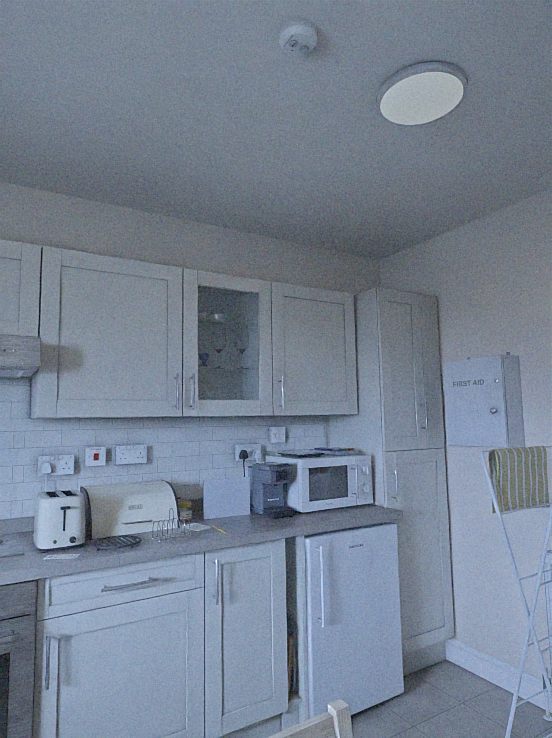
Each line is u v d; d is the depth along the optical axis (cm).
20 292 190.3
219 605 192.6
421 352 278.1
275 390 246.2
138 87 159.5
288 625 220.3
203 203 245.4
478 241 269.5
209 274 233.5
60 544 176.1
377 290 266.5
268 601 204.8
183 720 181.8
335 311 272.5
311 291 264.2
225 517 233.0
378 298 265.5
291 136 188.6
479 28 137.6
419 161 208.6
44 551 174.0
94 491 206.7
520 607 240.3
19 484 211.0
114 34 137.5
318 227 278.7
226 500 235.2
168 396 217.0
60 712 161.4
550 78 158.5
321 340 265.4
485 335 263.3
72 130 182.3
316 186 229.5
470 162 210.1
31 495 212.9
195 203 245.3
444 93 156.1
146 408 211.4
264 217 263.7
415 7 130.2
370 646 226.5
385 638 231.5
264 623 202.8
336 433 292.4
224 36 138.9
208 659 188.2
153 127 181.3
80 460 224.6
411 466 266.3
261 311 246.5
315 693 208.9
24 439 213.7
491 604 254.0
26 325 190.3
